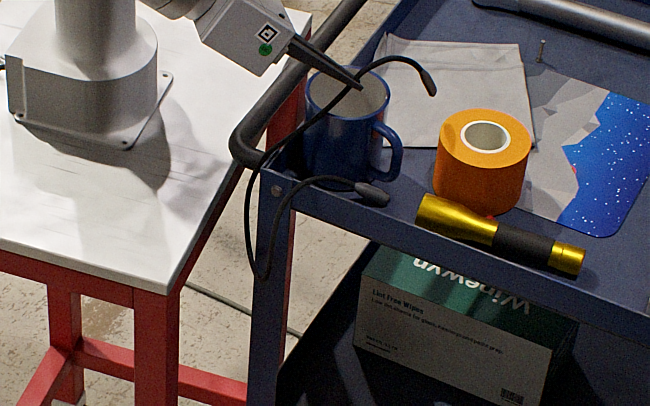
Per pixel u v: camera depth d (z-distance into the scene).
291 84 1.814
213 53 1.894
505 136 1.700
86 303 2.789
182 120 1.815
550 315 1.951
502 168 1.668
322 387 2.027
